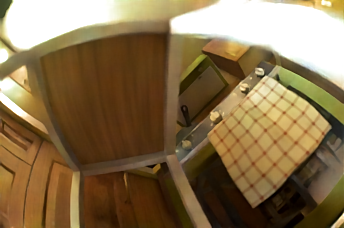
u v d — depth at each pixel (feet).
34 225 0.319
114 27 0.594
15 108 0.664
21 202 0.334
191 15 0.467
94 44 0.667
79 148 1.076
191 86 4.372
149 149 1.474
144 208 1.746
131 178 2.061
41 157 0.917
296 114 0.981
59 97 0.733
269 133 1.073
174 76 0.975
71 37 0.489
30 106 1.799
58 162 1.136
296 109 1.000
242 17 0.249
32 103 1.811
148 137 1.365
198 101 4.864
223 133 1.435
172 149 1.462
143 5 3.819
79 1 2.389
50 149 1.113
